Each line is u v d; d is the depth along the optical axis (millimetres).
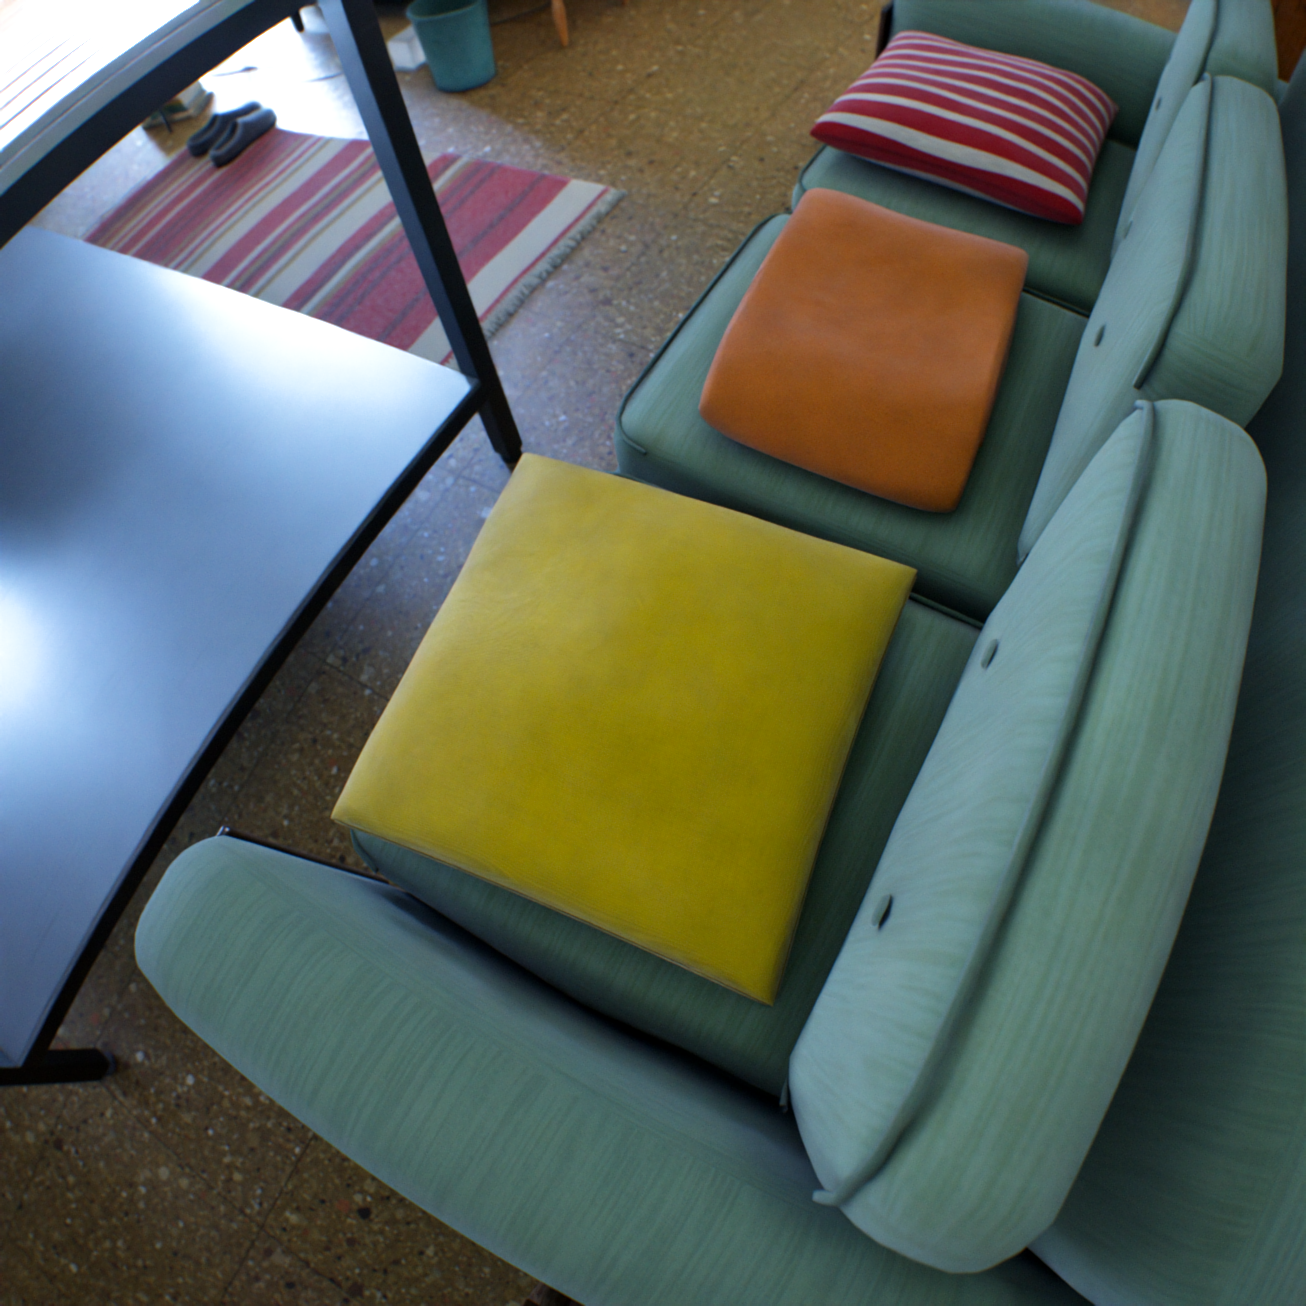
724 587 638
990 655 487
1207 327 419
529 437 1384
